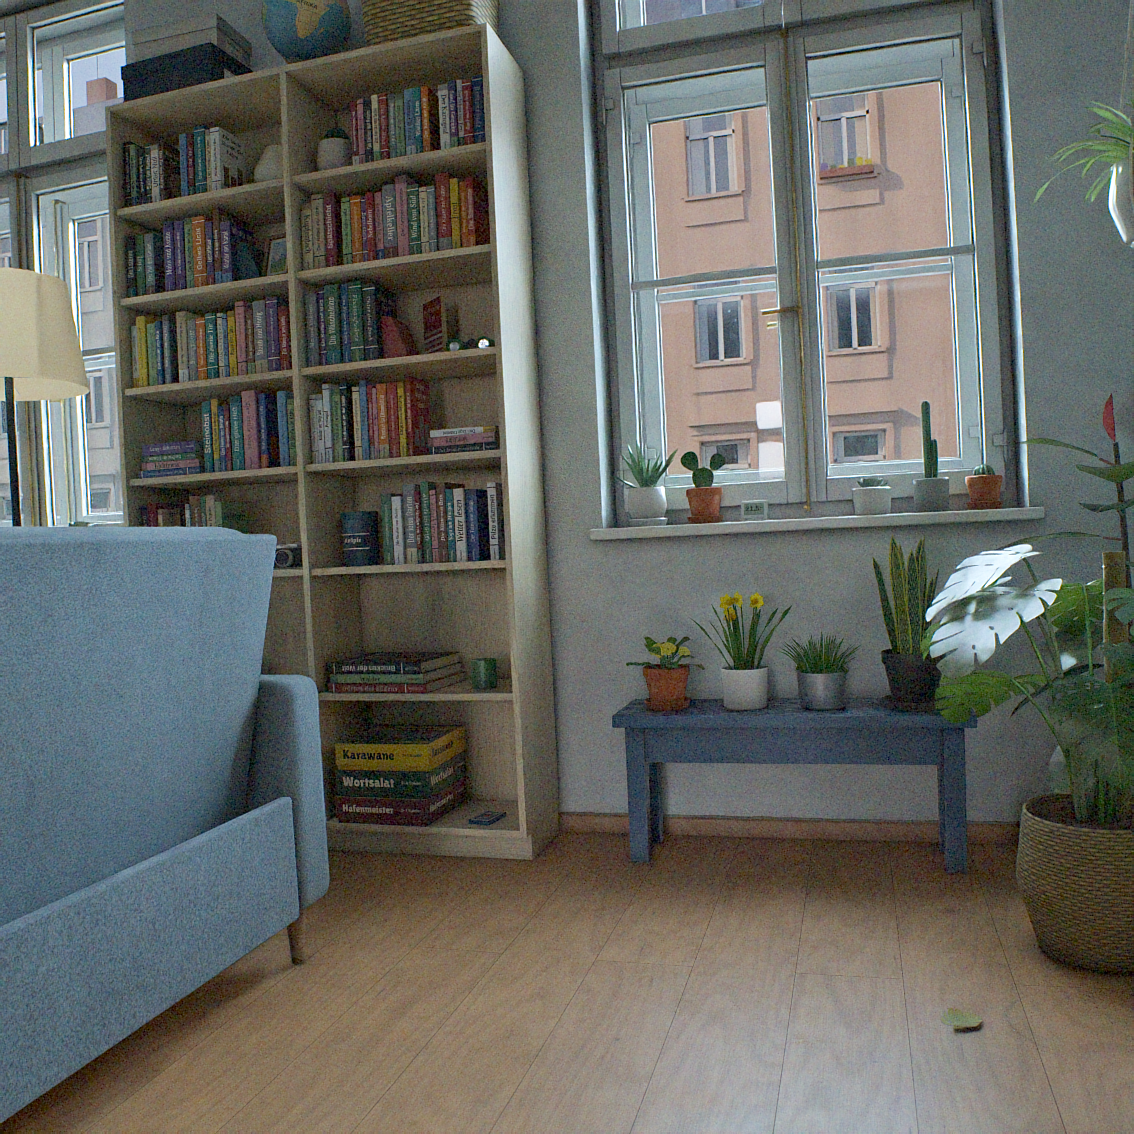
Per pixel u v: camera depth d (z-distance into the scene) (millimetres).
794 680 2615
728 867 2416
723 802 2682
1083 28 2345
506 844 2569
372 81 2689
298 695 1896
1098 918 1684
